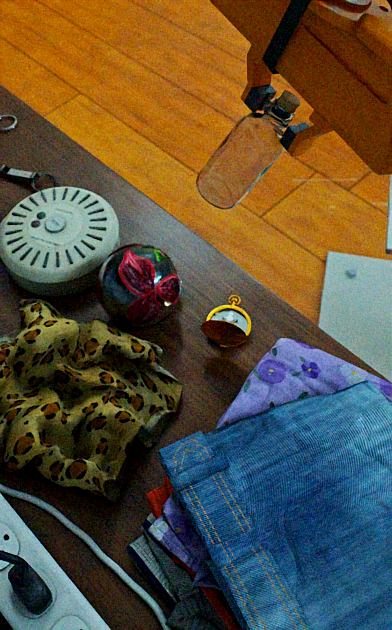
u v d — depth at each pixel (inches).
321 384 23.29
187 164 68.33
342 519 19.75
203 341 27.38
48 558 21.60
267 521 19.95
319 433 21.44
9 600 20.90
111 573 22.24
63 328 25.72
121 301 26.17
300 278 58.11
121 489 23.96
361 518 19.69
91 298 29.34
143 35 83.26
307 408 22.09
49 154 35.44
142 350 25.12
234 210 63.79
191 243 30.64
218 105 73.48
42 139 36.25
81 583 22.15
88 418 23.86
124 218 32.04
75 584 22.15
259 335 27.26
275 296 28.35
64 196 31.17
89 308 29.02
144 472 24.26
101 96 76.70
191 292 28.95
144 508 23.46
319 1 17.19
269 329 27.39
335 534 19.52
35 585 19.86
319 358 23.81
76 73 79.93
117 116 74.20
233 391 25.85
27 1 91.25
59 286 29.05
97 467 22.40
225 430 22.12
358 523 19.61
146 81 77.50
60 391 25.89
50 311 27.65
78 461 22.50
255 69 20.59
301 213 62.64
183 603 21.06
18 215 30.74
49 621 20.40
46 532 23.31
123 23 85.39
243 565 19.13
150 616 21.30
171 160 68.95
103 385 24.58
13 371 26.24
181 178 67.19
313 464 20.88
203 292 28.88
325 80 18.10
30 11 89.59
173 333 27.77
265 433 21.85
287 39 18.49
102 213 30.33
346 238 60.25
